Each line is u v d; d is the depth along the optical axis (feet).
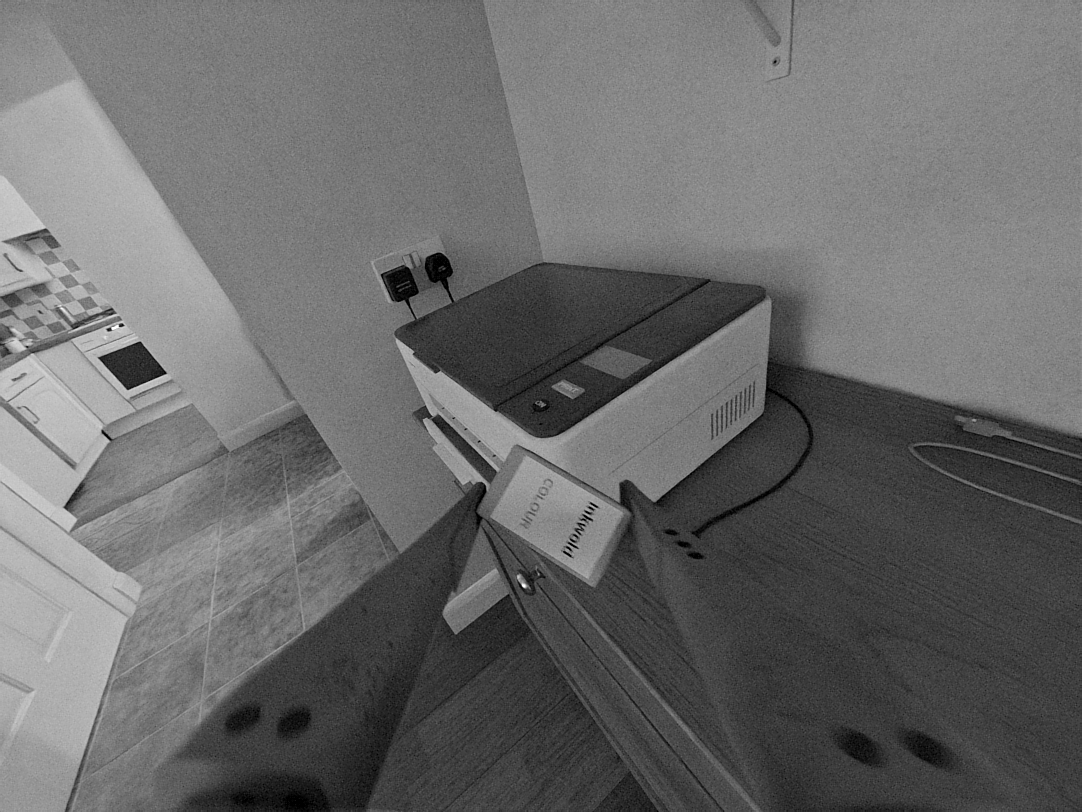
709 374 1.250
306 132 2.060
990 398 1.292
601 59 1.851
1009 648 0.812
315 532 5.689
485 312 1.869
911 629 0.884
